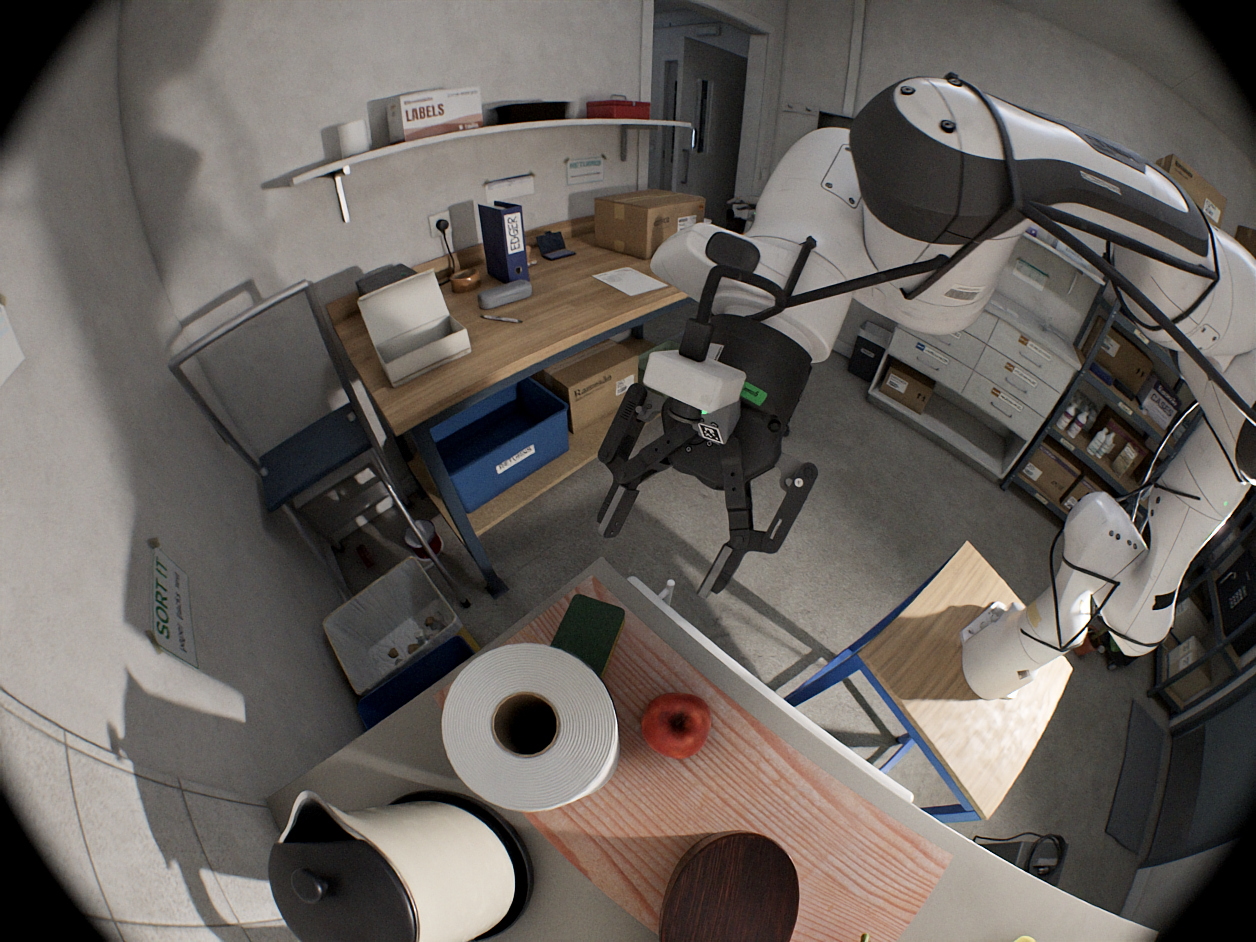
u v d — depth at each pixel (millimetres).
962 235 127
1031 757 824
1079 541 333
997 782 364
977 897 172
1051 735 855
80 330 195
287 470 879
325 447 943
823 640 1311
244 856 143
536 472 1552
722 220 3284
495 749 196
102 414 254
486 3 716
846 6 1160
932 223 131
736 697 413
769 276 210
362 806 285
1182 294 73
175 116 307
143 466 355
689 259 209
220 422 687
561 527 1644
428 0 598
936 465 1941
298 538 1139
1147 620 200
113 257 284
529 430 1390
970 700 482
